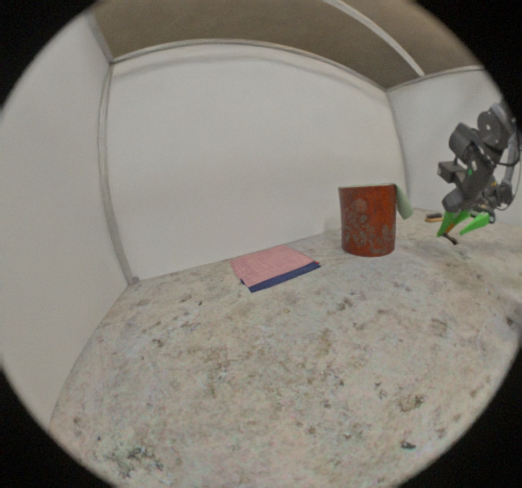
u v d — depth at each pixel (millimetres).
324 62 493
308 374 137
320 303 252
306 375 136
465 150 101
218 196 499
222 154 475
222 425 89
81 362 126
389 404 68
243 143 487
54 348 89
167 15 323
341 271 334
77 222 242
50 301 121
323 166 593
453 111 279
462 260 193
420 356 96
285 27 674
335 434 63
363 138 638
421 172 688
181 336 221
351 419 72
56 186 166
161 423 81
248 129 481
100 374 120
